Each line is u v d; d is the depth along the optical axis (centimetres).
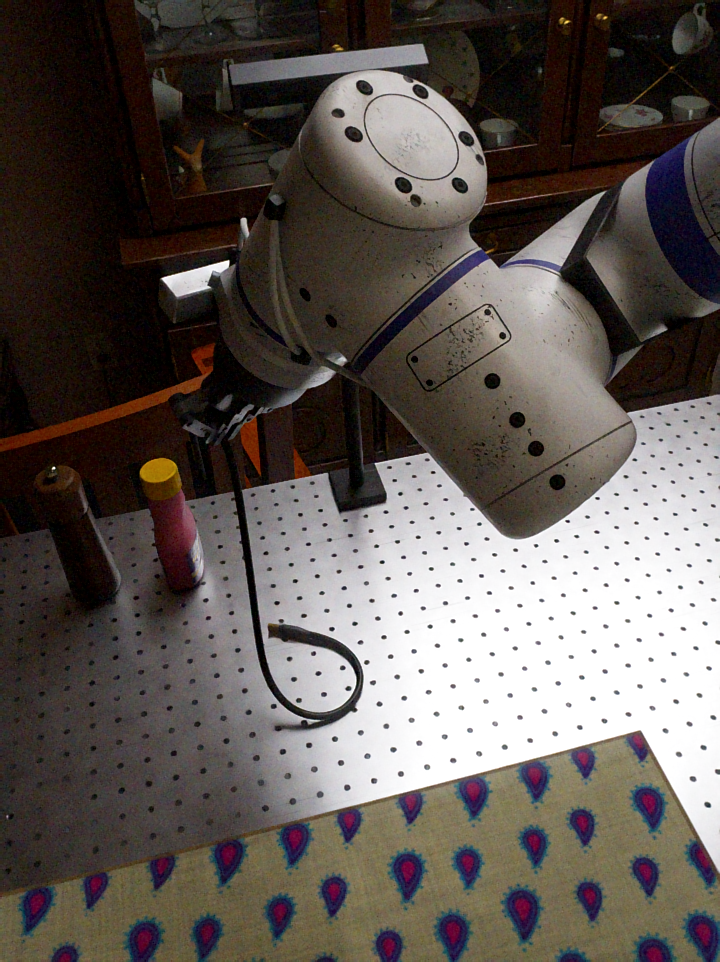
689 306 49.5
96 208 202.6
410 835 71.9
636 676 82.7
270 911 67.8
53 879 70.5
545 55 170.7
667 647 85.0
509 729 79.1
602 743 77.4
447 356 44.1
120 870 70.7
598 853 70.0
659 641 85.6
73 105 186.2
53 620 91.2
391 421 213.8
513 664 84.4
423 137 42.4
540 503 44.8
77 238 206.1
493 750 77.6
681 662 83.6
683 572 92.1
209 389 62.1
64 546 86.7
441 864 70.0
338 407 206.6
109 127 191.3
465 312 44.0
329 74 69.8
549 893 67.8
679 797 73.3
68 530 85.3
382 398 48.2
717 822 71.5
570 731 78.6
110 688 84.5
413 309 44.0
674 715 79.3
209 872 70.3
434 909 67.3
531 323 45.4
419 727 79.7
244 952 65.6
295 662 85.8
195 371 189.3
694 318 51.2
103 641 88.8
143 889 69.5
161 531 88.2
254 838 72.4
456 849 70.9
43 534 101.0
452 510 100.9
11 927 67.6
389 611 90.1
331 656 86.2
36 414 235.5
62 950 66.1
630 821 71.9
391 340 44.8
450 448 46.1
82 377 231.7
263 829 72.9
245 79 69.2
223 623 89.9
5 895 69.5
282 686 83.8
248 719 81.2
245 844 72.0
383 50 71.1
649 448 107.4
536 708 80.6
